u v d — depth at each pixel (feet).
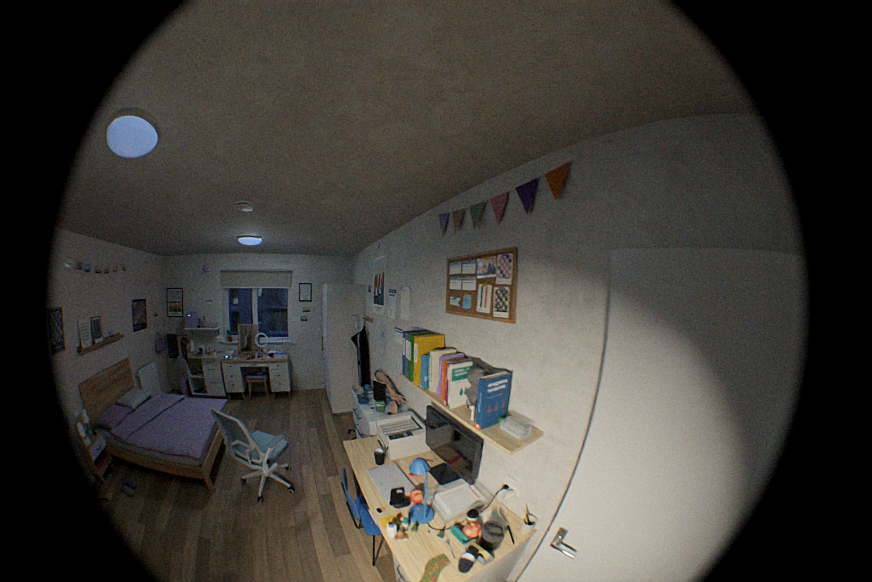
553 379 2.946
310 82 1.537
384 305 9.031
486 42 1.154
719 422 0.665
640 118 1.388
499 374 3.414
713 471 0.529
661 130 1.263
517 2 0.646
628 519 1.153
